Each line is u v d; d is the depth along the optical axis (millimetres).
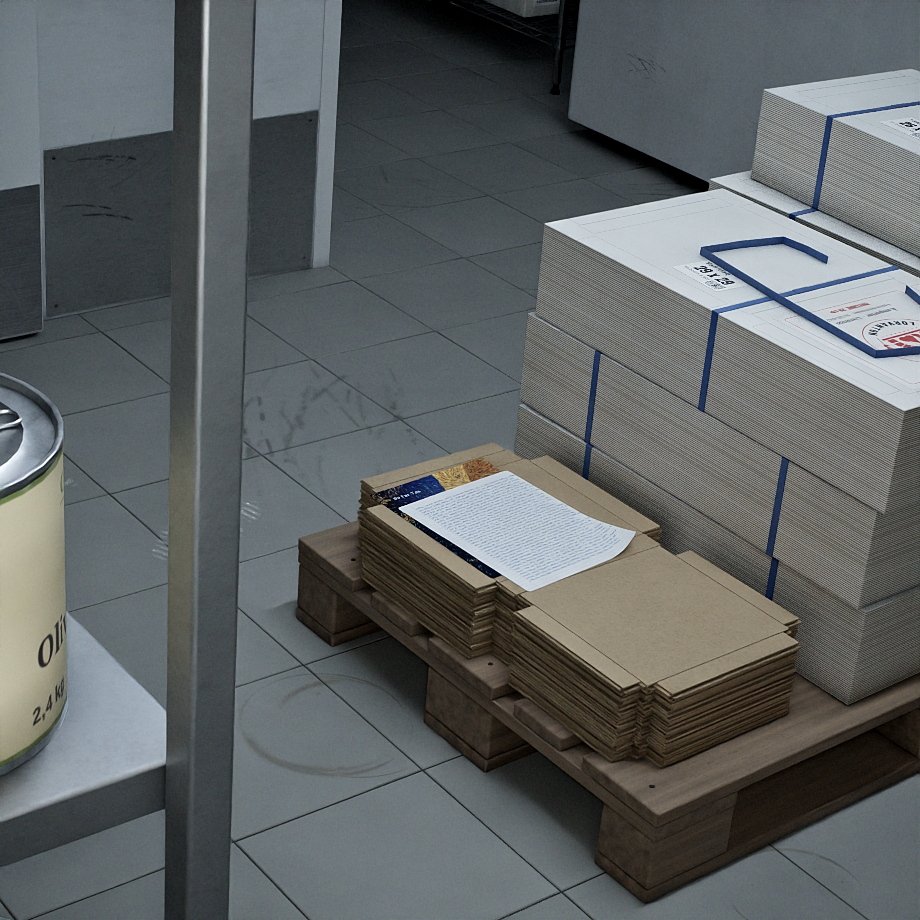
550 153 5178
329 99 4181
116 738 970
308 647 2997
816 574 2688
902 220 2995
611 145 5278
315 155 4218
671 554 2810
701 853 2558
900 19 4313
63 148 3843
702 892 2557
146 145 3954
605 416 2972
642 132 5060
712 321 2739
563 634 2598
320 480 3474
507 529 2834
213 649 911
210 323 834
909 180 2967
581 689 2572
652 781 2520
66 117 3822
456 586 2718
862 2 4388
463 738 2769
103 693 1003
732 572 2827
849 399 2565
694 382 2798
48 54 3743
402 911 2478
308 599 3021
